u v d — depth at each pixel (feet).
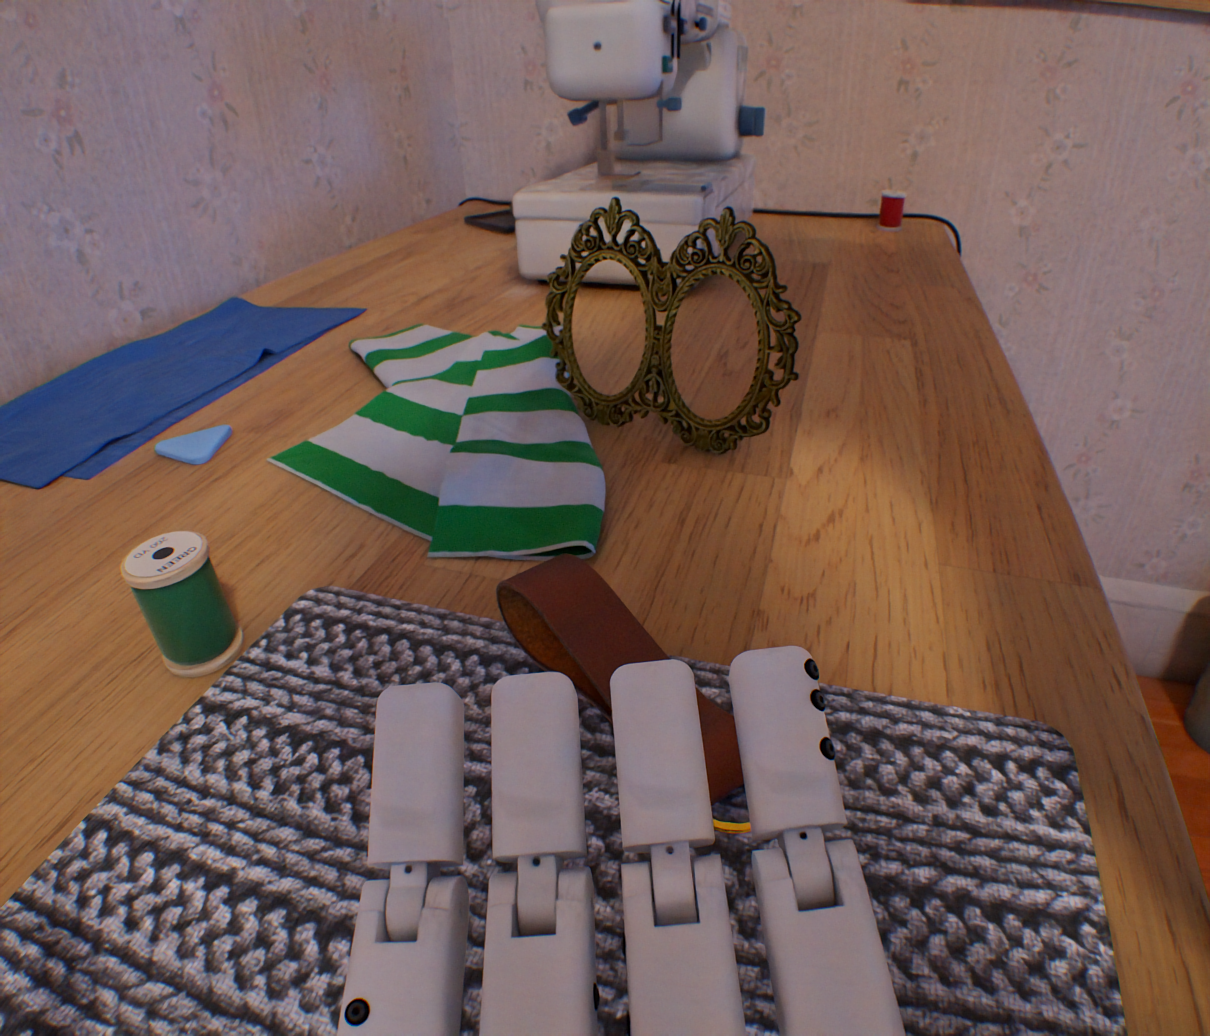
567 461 1.160
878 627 0.874
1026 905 0.562
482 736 0.743
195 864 0.615
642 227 1.179
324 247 2.798
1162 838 0.608
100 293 1.906
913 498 1.121
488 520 1.059
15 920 0.558
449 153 3.552
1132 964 0.516
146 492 1.206
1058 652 0.823
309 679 0.814
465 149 3.649
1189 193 2.751
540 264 2.122
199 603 0.793
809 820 0.339
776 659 0.382
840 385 1.500
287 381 1.612
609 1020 0.507
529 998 0.296
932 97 2.901
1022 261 3.133
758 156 3.258
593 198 1.974
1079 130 2.779
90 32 1.695
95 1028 0.488
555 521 1.042
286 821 0.656
